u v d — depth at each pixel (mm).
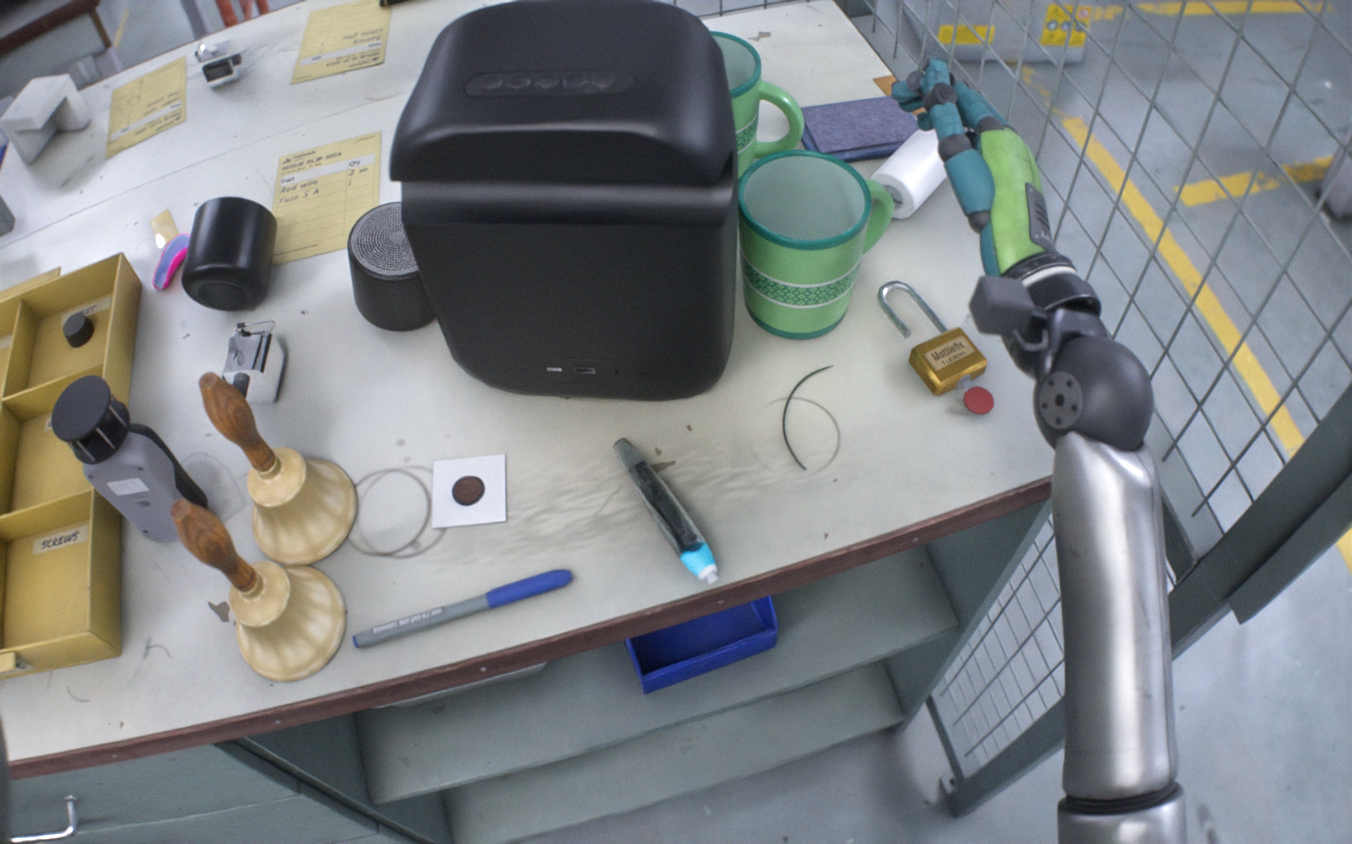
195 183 839
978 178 534
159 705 565
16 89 1360
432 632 588
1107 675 456
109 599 589
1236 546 552
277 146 854
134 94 944
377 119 859
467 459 652
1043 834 1290
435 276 553
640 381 626
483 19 500
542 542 617
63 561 622
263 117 883
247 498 647
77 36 1338
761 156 756
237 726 567
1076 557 477
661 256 522
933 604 1034
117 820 743
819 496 623
